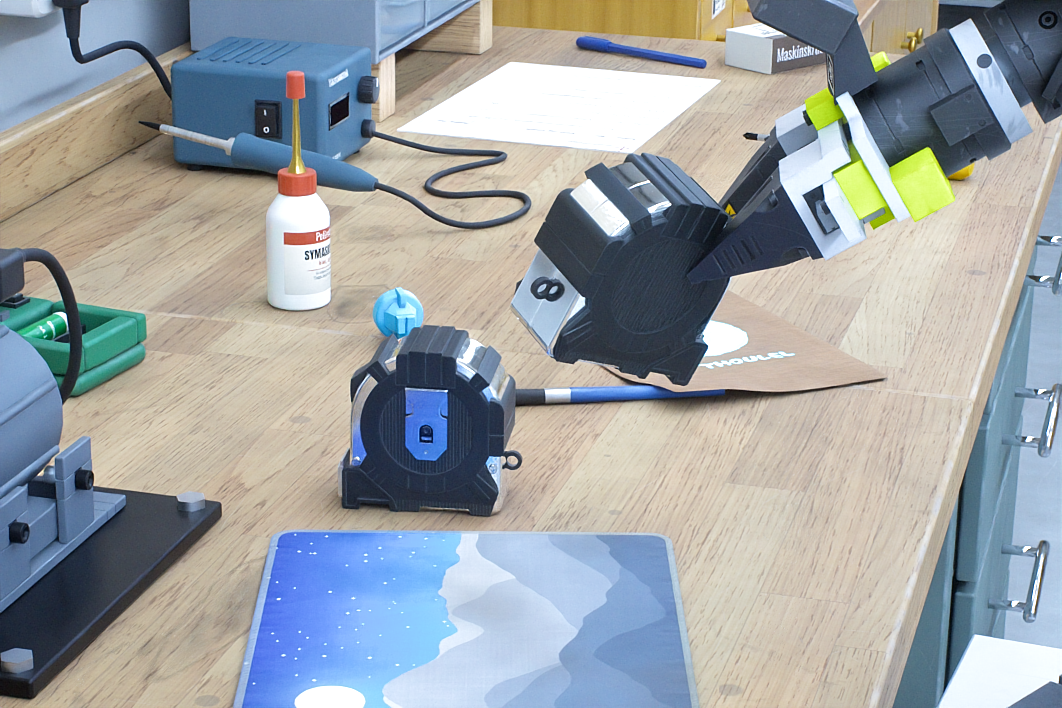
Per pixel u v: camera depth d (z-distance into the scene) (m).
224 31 2.088
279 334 1.570
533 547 1.246
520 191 1.911
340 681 1.100
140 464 1.352
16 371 1.187
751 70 2.342
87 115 1.925
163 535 1.234
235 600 1.185
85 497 1.220
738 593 1.201
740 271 1.077
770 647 1.144
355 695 1.087
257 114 1.910
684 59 2.357
